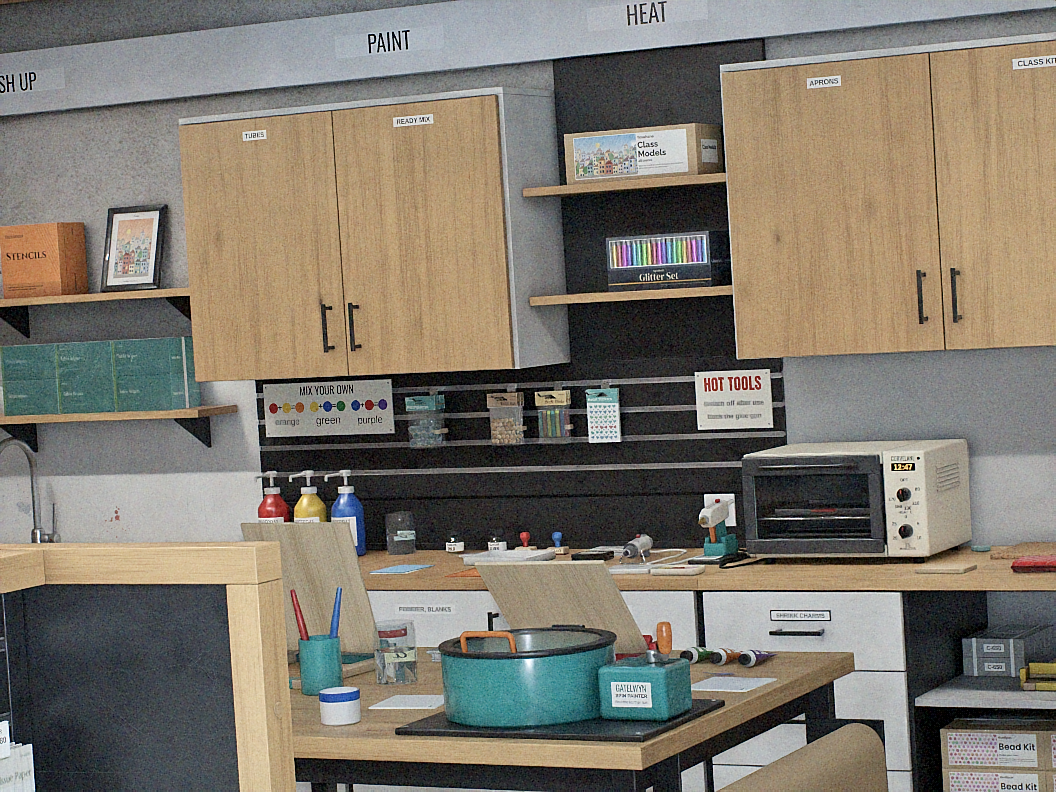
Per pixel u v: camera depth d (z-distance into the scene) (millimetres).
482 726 4283
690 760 4346
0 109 7776
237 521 7549
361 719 4511
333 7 7300
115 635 2591
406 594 6597
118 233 7648
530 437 7085
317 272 6994
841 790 4527
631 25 6824
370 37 7183
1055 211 6070
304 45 7282
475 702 4286
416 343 6870
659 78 6840
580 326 6994
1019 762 5986
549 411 6994
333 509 7205
